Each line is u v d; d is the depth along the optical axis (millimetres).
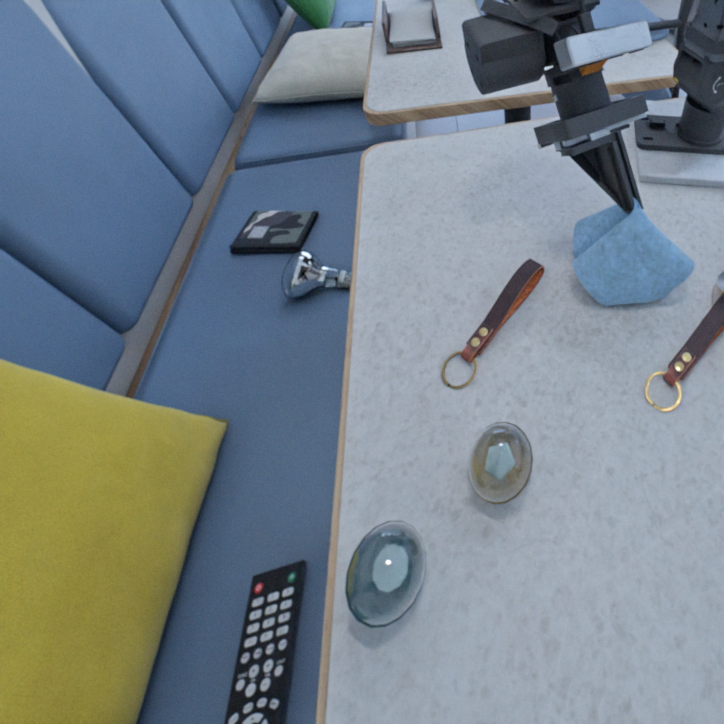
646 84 834
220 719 428
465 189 593
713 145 641
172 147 869
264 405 638
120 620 410
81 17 723
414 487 344
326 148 1082
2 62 583
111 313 667
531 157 647
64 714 357
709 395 402
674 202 586
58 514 402
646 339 441
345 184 983
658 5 1583
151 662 429
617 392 402
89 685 375
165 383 657
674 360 416
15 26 611
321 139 1100
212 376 666
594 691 270
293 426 619
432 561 312
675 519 334
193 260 826
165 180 830
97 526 421
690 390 405
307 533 533
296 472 578
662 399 398
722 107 608
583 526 329
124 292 690
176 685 443
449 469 354
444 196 582
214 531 532
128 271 706
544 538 323
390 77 805
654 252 436
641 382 409
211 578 501
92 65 730
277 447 599
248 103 1298
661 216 566
